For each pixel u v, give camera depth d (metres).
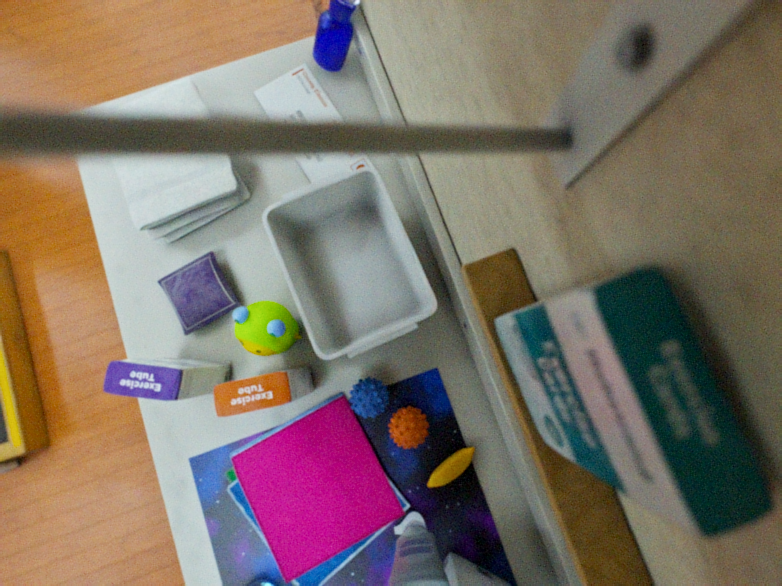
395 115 0.549
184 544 0.539
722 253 0.136
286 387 0.438
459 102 0.328
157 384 0.438
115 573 1.323
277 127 0.108
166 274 0.594
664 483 0.148
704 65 0.120
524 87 0.223
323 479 0.542
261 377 0.439
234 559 0.535
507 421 0.492
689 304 0.159
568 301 0.171
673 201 0.149
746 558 0.178
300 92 0.632
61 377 1.417
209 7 1.633
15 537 1.340
